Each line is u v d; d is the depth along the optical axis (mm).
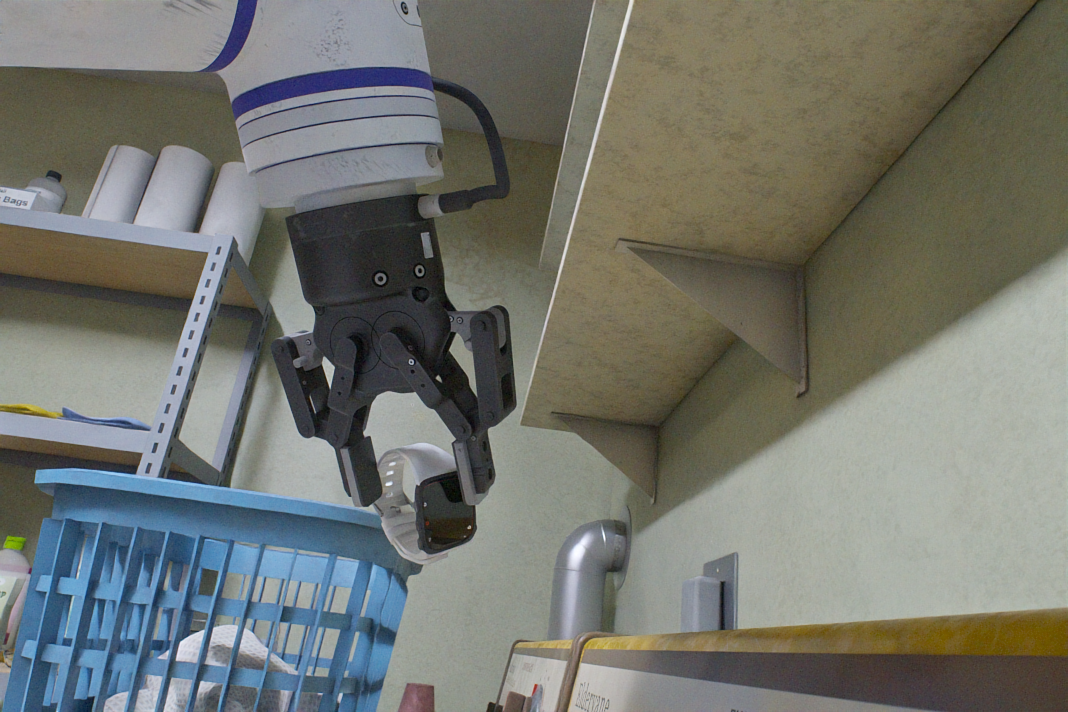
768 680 211
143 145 1920
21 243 1569
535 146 2047
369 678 749
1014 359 421
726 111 556
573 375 1108
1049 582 372
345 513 665
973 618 139
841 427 622
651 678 334
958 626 140
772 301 740
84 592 623
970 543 437
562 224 1349
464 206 350
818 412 670
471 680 1512
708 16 477
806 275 741
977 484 438
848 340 631
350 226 338
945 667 136
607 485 1699
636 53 513
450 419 373
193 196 1646
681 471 1110
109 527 652
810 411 687
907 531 504
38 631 618
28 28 241
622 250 754
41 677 616
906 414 526
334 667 668
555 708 557
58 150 1889
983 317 455
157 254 1547
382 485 431
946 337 490
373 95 321
